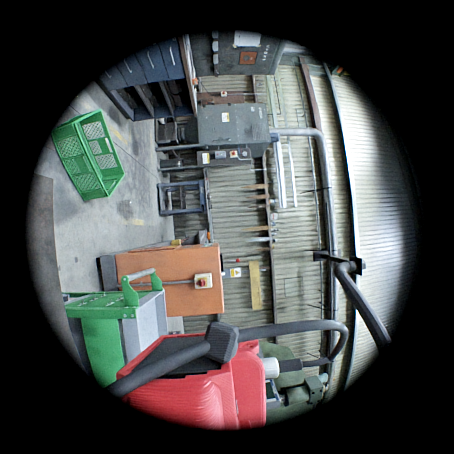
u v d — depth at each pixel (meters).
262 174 4.324
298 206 4.394
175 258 1.440
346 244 4.424
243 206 4.341
